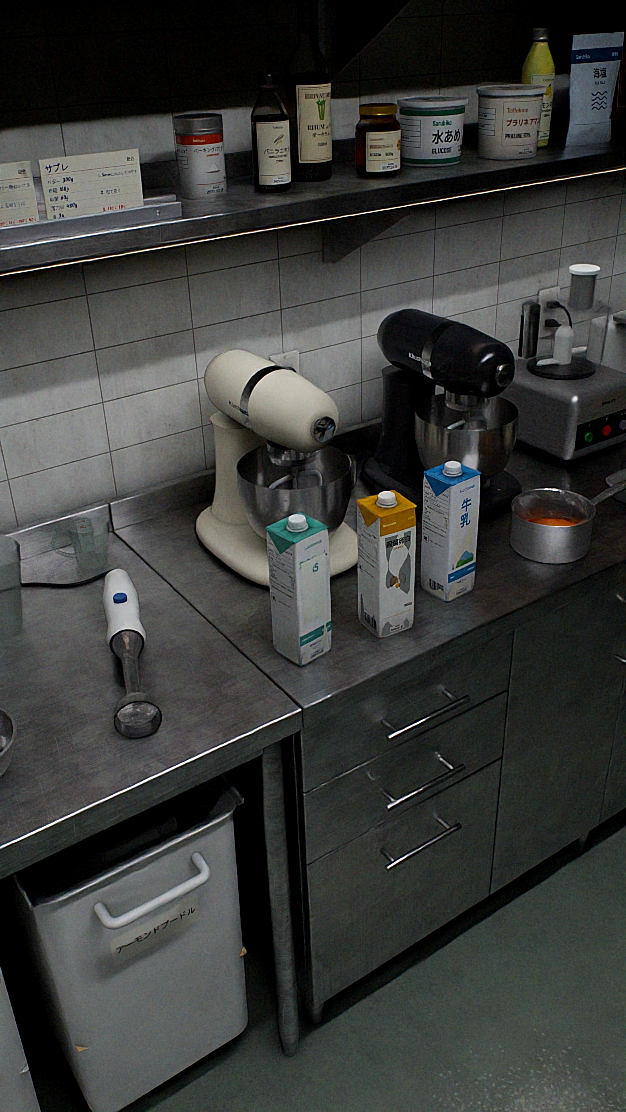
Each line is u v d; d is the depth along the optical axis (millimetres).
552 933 2031
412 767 1617
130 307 1727
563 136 2075
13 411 1681
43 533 1777
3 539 1736
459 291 2161
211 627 1565
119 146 1598
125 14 1519
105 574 1714
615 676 1886
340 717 1455
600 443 2061
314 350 1998
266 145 1540
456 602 1607
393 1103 1730
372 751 1535
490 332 2270
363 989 1931
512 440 1809
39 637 1556
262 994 1928
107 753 1310
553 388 2008
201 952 1580
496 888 1964
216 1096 1751
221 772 1381
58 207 1334
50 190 1318
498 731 1724
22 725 1367
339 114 1807
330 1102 1735
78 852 1877
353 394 2108
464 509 1534
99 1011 1495
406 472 1966
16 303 1608
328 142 1642
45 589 1683
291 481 1768
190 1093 1758
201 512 1853
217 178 1542
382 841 1656
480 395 1749
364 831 1613
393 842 1677
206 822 1450
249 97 1693
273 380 1574
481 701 1654
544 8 1976
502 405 1895
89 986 1456
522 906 2093
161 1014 1589
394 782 1605
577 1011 1875
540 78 1860
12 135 1498
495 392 1744
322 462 1742
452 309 2171
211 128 1500
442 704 1592
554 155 1844
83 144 1564
